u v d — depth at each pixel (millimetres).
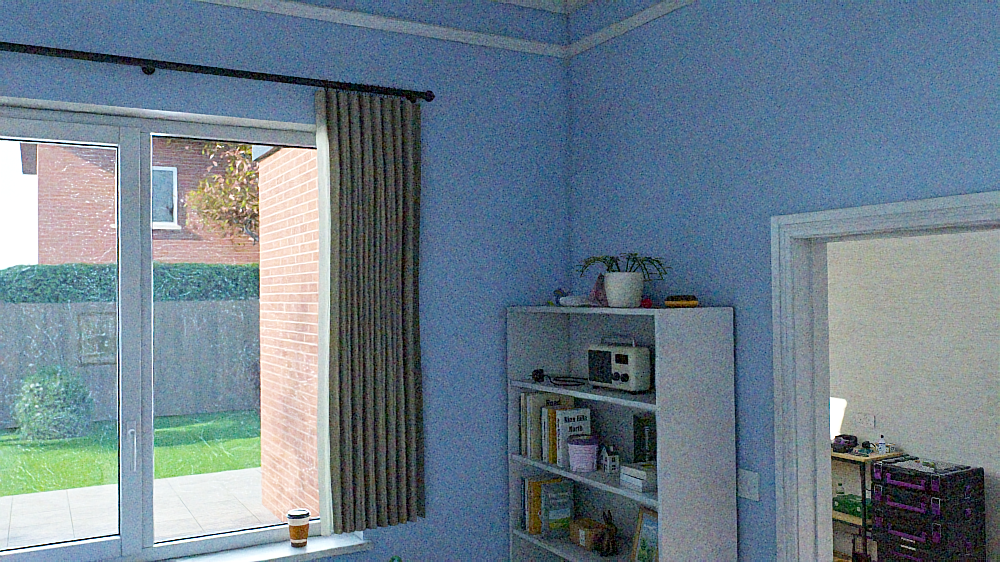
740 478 2576
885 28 2143
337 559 2893
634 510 2977
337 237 2822
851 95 2232
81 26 2532
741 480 2572
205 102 2706
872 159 2177
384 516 2876
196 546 2792
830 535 2453
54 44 2495
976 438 4997
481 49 3218
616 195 3134
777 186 2455
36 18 2472
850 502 5450
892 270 5483
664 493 2428
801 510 2395
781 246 2428
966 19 1956
